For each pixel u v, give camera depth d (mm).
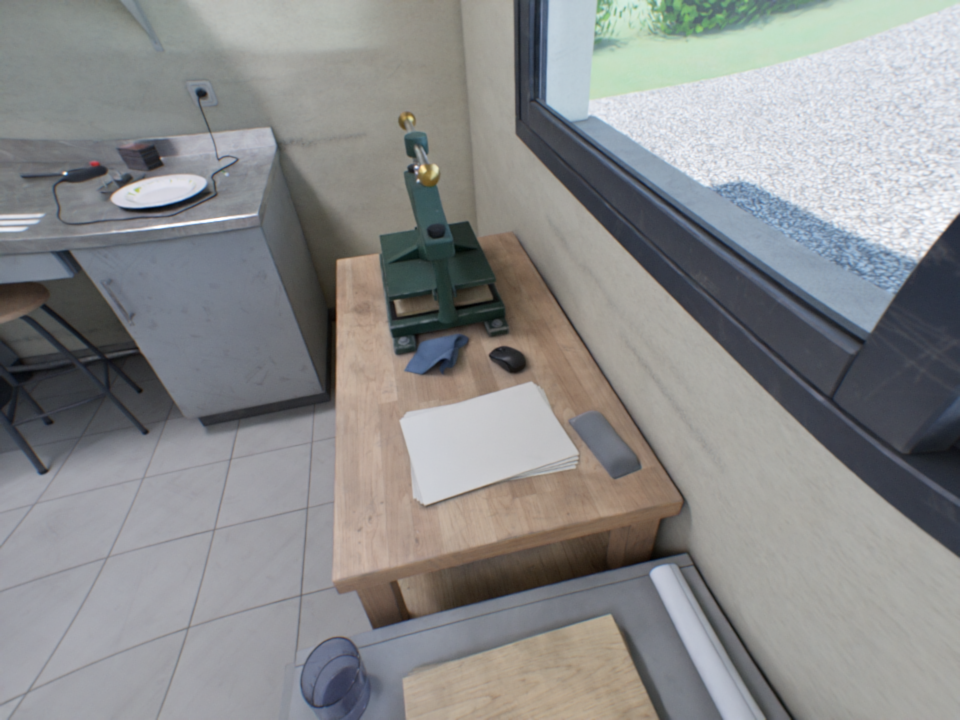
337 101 2050
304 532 1699
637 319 942
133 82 1909
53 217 1605
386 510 907
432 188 1206
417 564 835
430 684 753
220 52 1893
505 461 960
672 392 866
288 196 2149
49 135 1973
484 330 1300
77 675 1473
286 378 1972
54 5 1795
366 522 892
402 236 1466
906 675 571
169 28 1839
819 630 654
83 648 1517
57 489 1948
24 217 1604
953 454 481
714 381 739
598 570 1117
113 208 1650
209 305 1724
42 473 2004
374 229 2399
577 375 1140
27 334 2406
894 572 535
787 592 687
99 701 1420
